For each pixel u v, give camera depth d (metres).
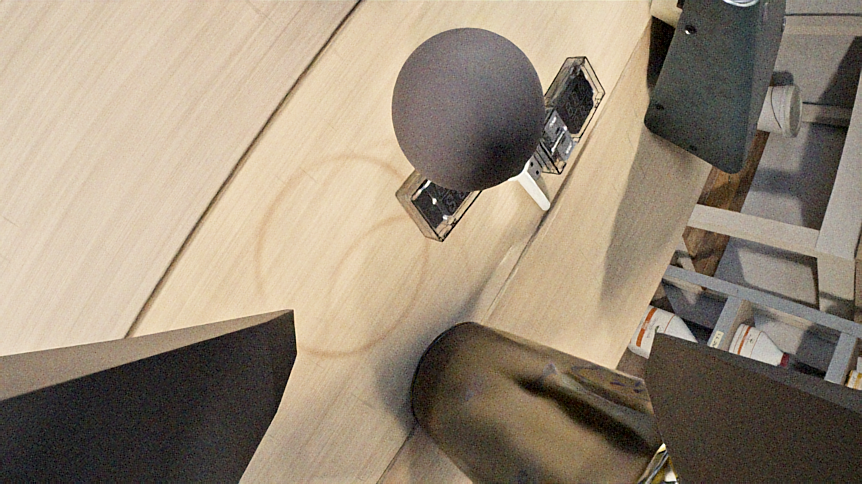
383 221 0.232
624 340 0.360
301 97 0.199
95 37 0.157
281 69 0.192
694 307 1.893
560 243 0.295
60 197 0.165
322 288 0.225
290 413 0.233
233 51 0.181
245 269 0.206
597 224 0.309
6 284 0.162
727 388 0.064
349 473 0.260
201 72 0.178
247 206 0.200
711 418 0.067
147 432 0.059
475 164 0.172
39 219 0.163
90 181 0.169
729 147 0.270
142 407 0.058
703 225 1.496
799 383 0.051
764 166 1.897
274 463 0.236
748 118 0.247
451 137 0.167
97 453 0.051
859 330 1.038
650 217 0.340
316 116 0.204
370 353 0.247
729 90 0.230
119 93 0.166
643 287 0.356
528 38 0.246
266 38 0.186
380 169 0.224
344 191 0.219
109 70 0.162
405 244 0.241
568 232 0.296
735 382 0.062
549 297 0.302
